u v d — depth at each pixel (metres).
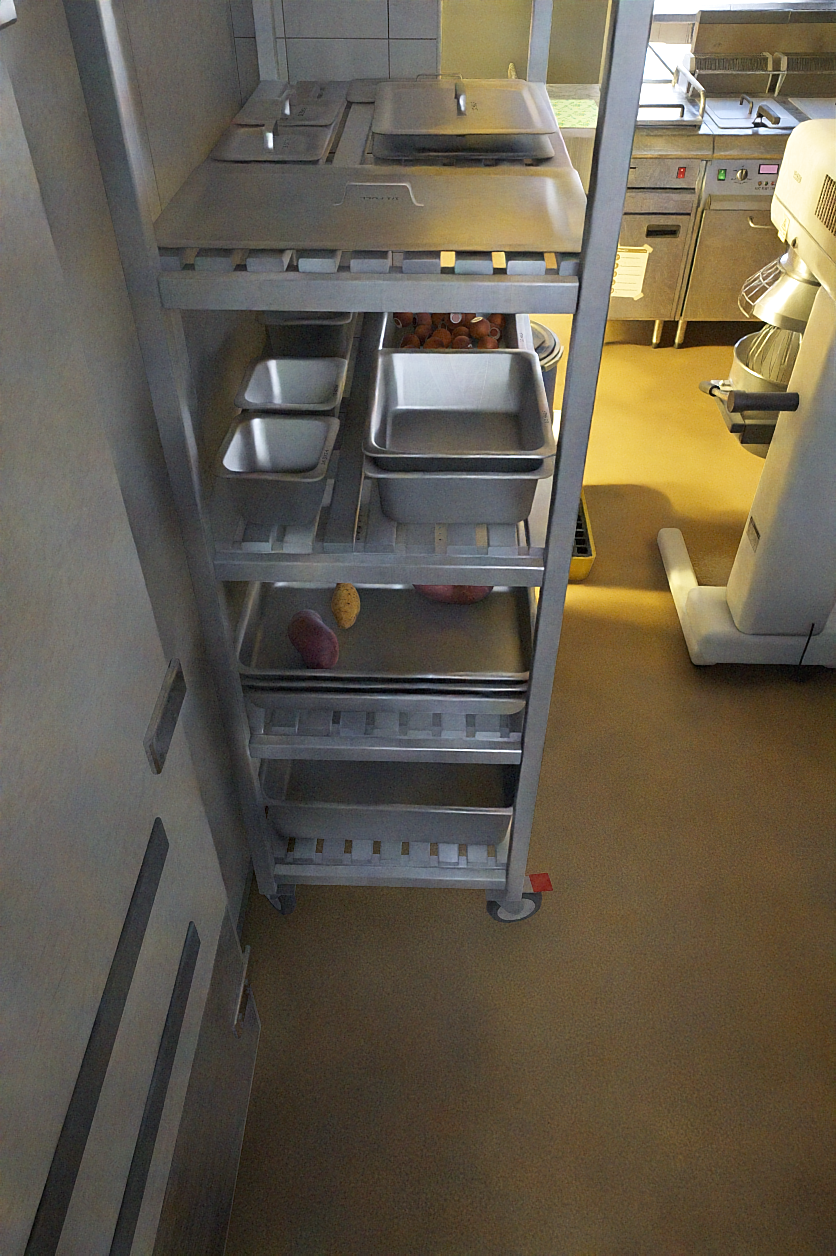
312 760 1.992
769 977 1.869
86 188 1.030
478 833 1.788
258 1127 1.655
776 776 2.262
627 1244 1.521
